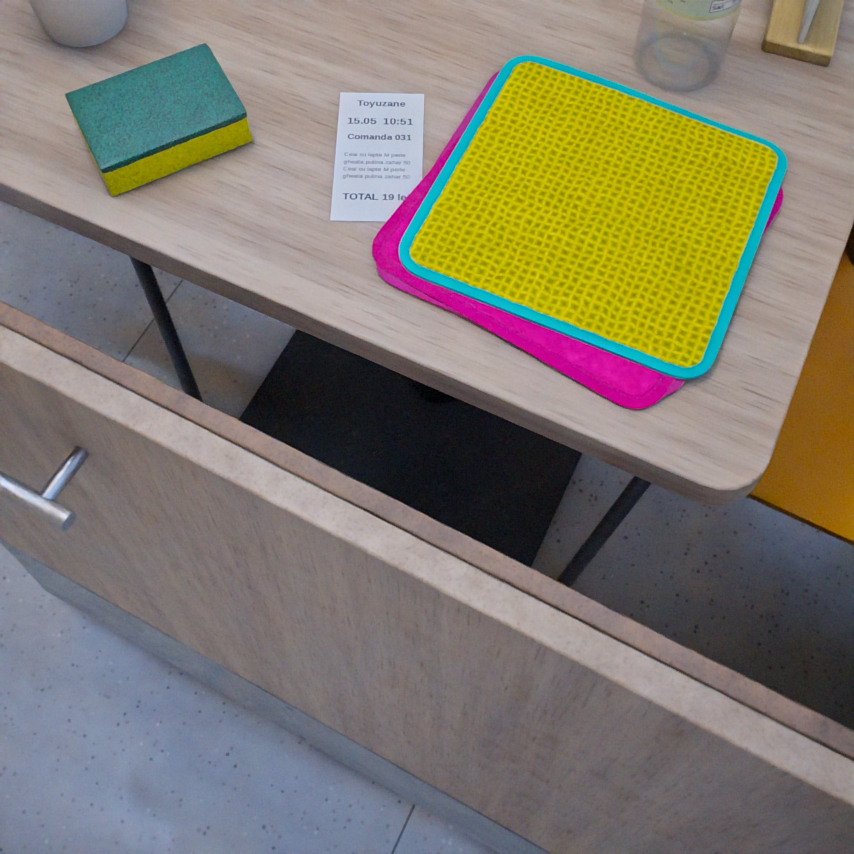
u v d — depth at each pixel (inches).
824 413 37.98
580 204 27.84
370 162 28.90
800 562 53.48
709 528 54.34
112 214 27.94
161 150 27.72
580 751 24.24
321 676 32.29
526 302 26.26
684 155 28.73
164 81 28.62
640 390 25.22
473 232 27.33
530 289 26.46
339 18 31.75
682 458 24.56
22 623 51.43
